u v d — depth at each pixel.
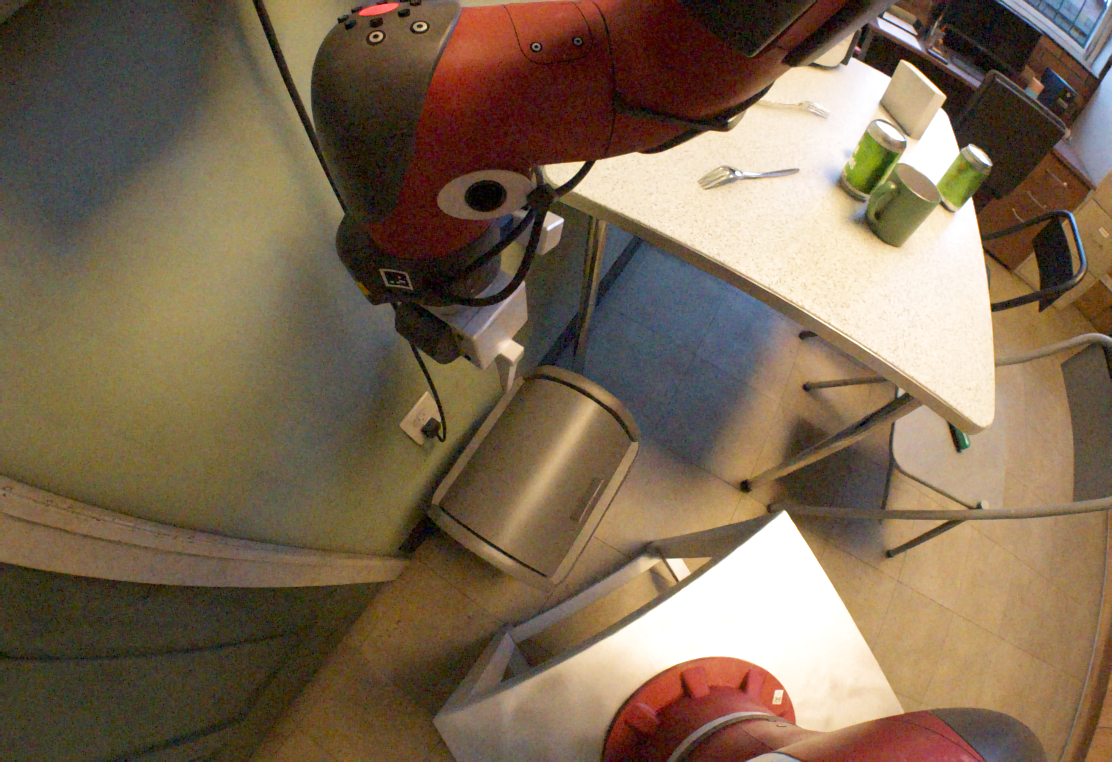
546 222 0.308
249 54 0.184
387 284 0.259
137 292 0.195
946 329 0.407
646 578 0.930
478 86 0.148
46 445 0.157
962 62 1.110
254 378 0.324
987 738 0.050
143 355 0.216
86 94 0.113
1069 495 0.859
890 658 0.747
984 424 0.342
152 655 0.300
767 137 0.583
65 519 0.165
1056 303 1.300
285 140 0.243
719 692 0.301
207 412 0.289
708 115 0.156
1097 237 0.917
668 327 1.270
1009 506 0.898
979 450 0.592
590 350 1.235
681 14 0.112
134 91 0.136
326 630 0.729
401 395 0.574
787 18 0.083
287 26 0.192
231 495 0.351
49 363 0.150
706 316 1.288
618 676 0.337
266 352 0.325
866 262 0.457
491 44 0.143
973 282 0.447
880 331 0.406
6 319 0.116
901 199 0.416
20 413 0.135
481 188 0.250
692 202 0.498
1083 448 0.384
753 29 0.094
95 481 0.201
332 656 0.822
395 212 0.193
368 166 0.163
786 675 0.321
